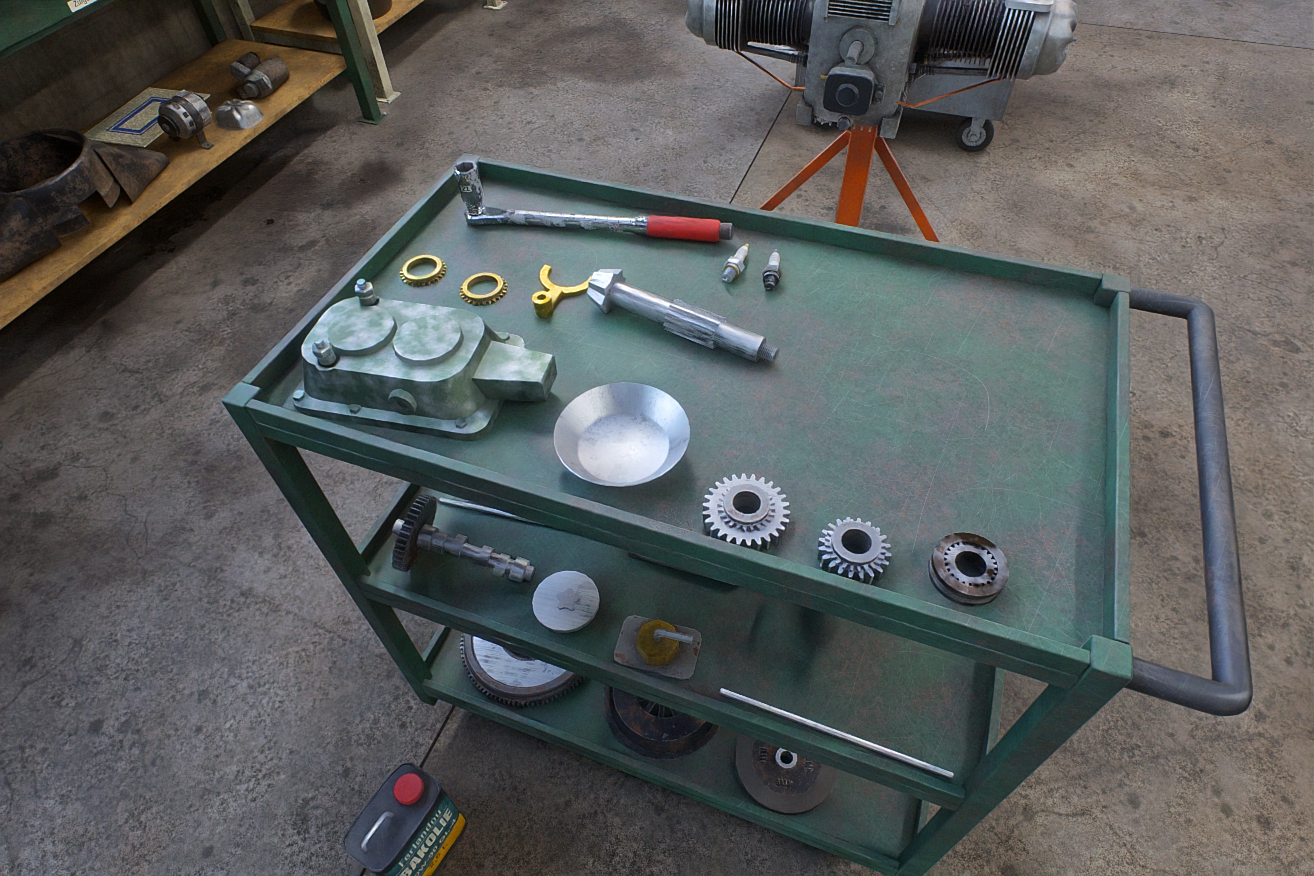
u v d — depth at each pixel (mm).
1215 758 1429
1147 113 2886
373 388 786
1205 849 1335
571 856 1360
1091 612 649
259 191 2742
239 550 1787
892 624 655
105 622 1680
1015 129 2844
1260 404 1968
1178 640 1576
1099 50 3216
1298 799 1380
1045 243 2412
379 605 1142
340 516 1838
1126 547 659
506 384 787
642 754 1268
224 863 1370
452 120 3019
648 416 788
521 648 1025
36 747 1512
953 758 915
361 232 2566
